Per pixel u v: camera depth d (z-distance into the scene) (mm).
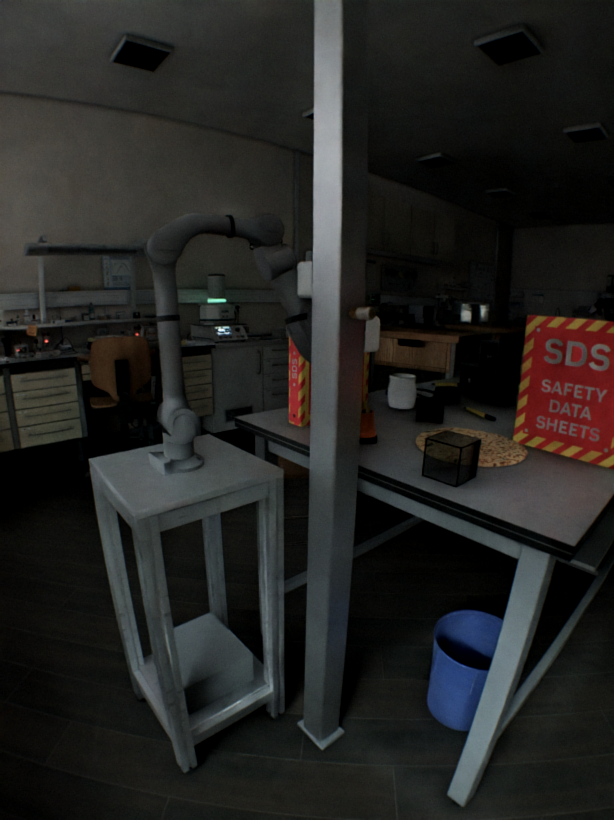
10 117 2402
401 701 1133
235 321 3947
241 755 965
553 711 1039
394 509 2369
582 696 1073
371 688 1187
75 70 2216
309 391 1107
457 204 5853
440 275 5890
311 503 861
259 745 996
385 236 4541
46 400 2483
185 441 849
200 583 1702
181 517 761
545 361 900
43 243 2415
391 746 987
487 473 805
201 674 956
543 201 5171
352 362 767
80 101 2643
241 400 3518
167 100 2781
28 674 1155
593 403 825
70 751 923
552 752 912
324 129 670
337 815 808
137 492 772
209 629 1115
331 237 703
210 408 3262
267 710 1083
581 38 1738
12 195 2555
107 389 2431
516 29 1751
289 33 2002
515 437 988
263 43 2101
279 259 888
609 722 967
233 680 1008
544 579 618
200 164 3382
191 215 790
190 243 3499
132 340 2382
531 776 856
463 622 1157
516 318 6951
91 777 861
